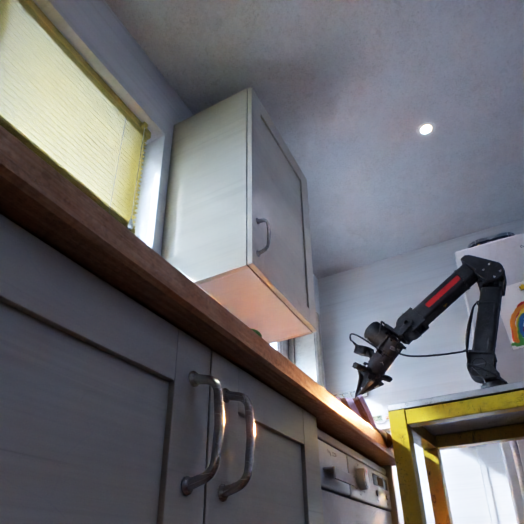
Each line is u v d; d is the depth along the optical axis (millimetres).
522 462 1620
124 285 476
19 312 376
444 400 1027
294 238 1785
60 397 394
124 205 1536
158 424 500
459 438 1260
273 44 1740
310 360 2796
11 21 1256
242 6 1612
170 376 524
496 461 2265
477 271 1229
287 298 1549
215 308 571
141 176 1721
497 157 2264
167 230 1590
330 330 2986
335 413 921
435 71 1851
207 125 1721
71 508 380
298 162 2265
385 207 2569
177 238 1548
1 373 350
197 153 1682
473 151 2229
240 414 657
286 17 1650
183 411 531
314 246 2862
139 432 471
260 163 1595
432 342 2643
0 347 354
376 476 1285
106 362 451
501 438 1207
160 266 486
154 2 1591
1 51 1204
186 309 523
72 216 388
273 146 1793
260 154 1615
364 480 1106
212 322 560
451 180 2400
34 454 361
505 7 1645
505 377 1754
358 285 3021
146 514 455
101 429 427
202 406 568
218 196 1533
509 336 1804
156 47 1735
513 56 1799
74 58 1437
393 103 1984
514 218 2679
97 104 1505
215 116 1720
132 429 463
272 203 1642
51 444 377
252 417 587
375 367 1305
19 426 354
